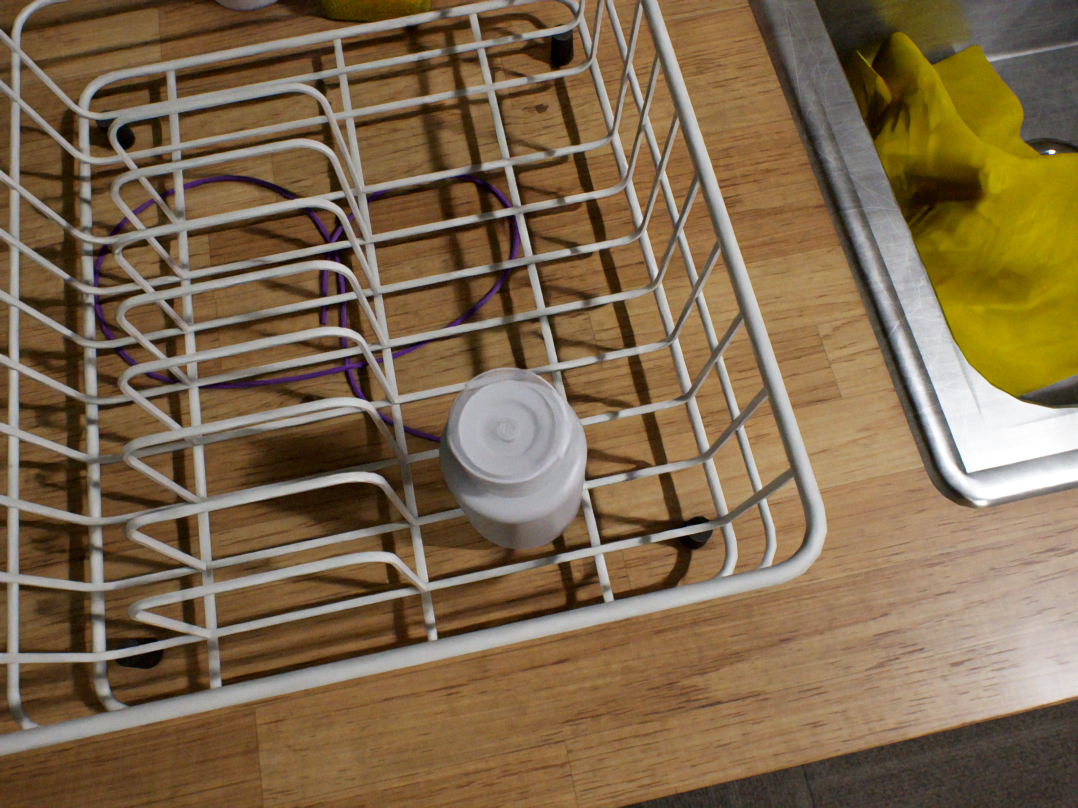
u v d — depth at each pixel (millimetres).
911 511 375
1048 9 629
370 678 358
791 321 408
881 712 348
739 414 304
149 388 405
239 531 380
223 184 443
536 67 463
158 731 353
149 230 321
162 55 472
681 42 466
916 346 399
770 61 460
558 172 440
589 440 390
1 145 455
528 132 449
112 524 360
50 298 423
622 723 349
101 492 388
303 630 365
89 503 361
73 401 404
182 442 371
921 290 409
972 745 1180
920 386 391
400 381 403
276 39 474
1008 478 375
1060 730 1184
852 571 367
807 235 423
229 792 344
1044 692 349
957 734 1185
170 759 349
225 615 368
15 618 297
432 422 395
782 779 1172
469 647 241
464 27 473
